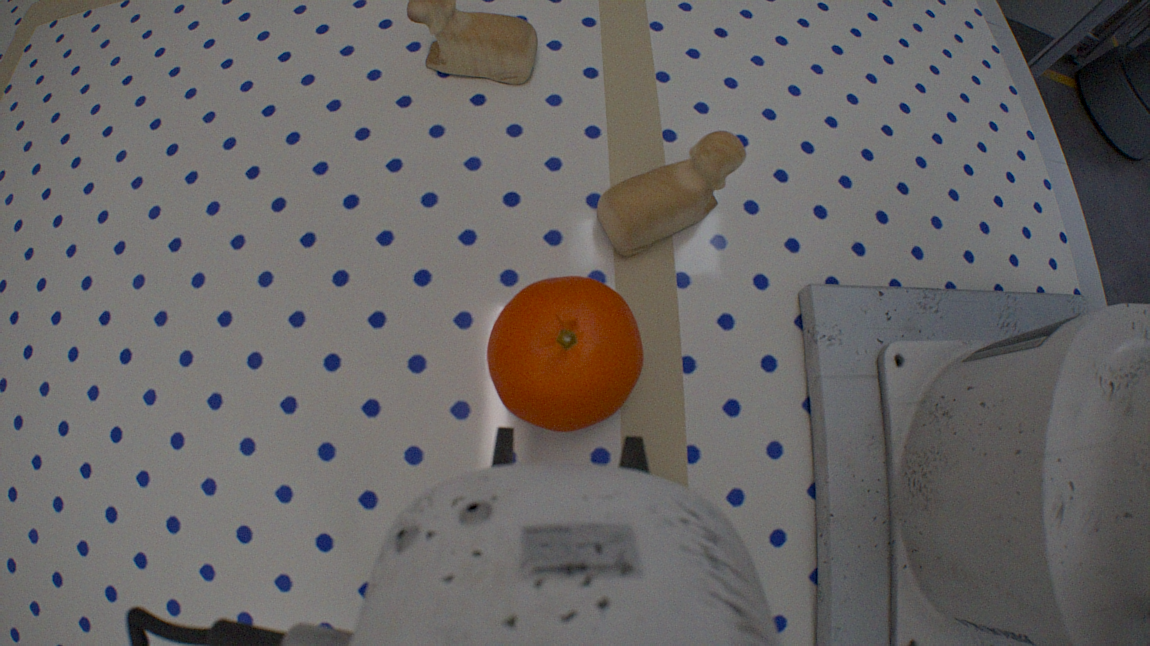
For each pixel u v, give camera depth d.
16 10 0.237
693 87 0.234
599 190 0.217
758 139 0.229
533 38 0.215
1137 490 0.094
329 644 0.073
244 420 0.185
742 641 0.066
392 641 0.064
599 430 0.193
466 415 0.191
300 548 0.174
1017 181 0.238
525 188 0.215
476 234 0.209
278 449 0.183
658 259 0.211
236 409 0.185
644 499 0.087
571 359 0.162
